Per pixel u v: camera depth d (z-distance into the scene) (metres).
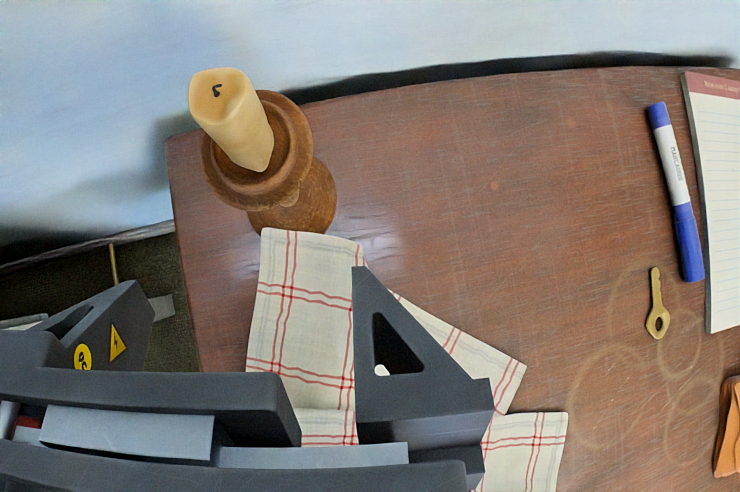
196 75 0.098
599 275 0.299
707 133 0.299
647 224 0.302
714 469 0.303
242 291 0.285
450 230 0.293
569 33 0.276
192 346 0.792
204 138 0.152
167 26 0.185
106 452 0.071
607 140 0.301
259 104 0.114
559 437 0.292
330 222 0.288
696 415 0.304
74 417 0.075
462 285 0.293
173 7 0.171
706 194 0.298
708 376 0.305
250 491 0.064
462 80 0.296
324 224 0.285
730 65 0.360
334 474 0.066
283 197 0.153
